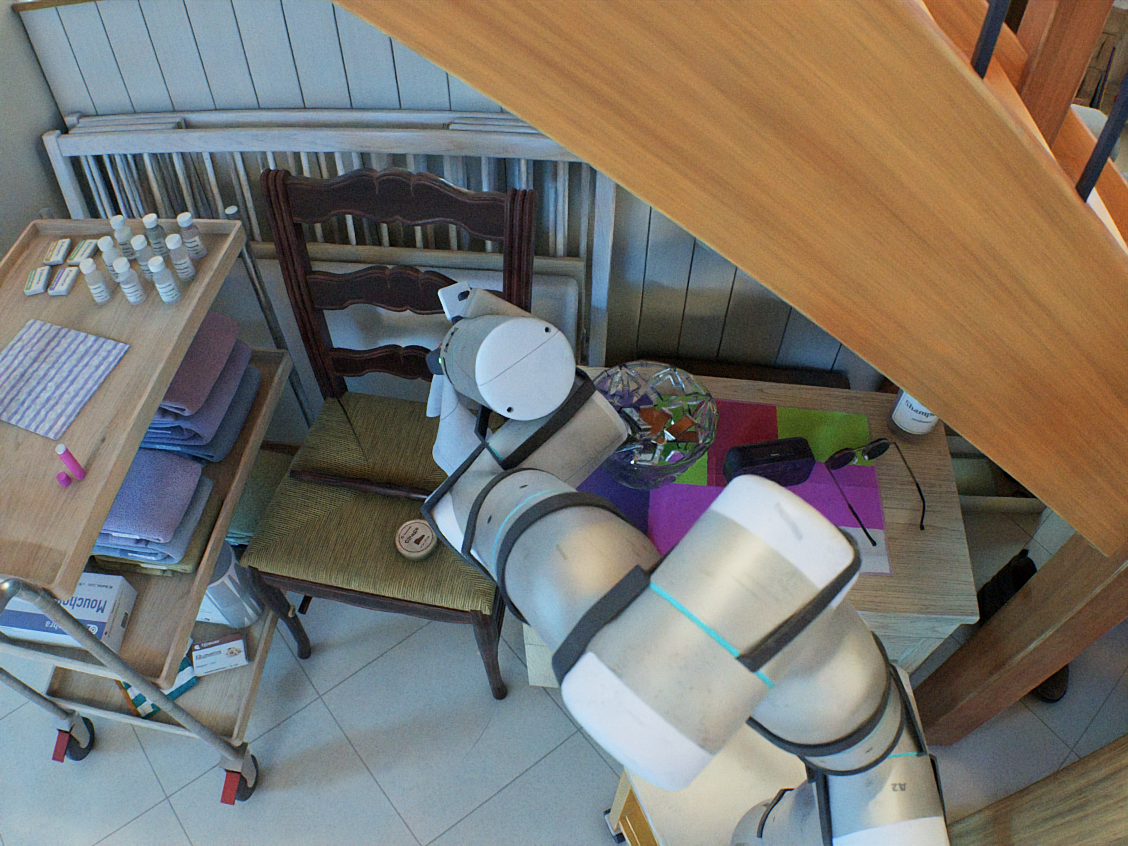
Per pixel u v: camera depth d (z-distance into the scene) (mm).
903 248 614
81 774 1518
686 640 428
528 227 1199
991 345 686
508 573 588
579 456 793
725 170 579
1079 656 1692
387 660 1711
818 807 710
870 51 486
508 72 533
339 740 1599
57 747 1451
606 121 557
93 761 1538
